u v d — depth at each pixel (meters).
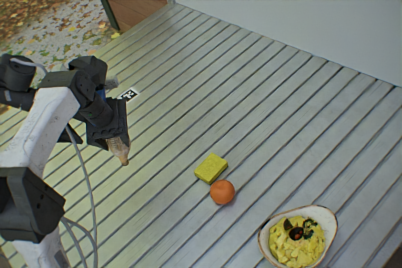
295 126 1.037
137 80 1.339
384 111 1.003
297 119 1.052
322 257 0.733
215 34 1.421
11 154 0.558
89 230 0.964
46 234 0.569
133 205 0.984
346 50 1.104
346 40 1.080
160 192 1.004
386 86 1.059
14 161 0.546
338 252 0.799
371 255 0.770
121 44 1.523
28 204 0.533
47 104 0.624
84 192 1.050
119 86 1.339
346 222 0.826
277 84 1.164
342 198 0.865
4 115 1.379
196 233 0.903
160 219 0.937
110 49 1.519
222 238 0.867
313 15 1.111
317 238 0.759
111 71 1.412
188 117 1.156
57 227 0.614
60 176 1.112
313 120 1.037
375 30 0.987
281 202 0.893
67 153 1.170
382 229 0.798
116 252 0.905
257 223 0.872
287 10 1.177
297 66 1.198
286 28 1.233
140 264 0.869
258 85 1.185
